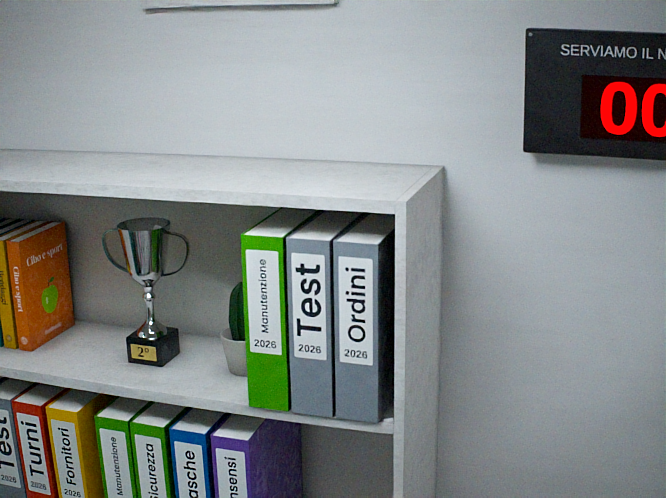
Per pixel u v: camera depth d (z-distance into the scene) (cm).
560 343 174.2
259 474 172.0
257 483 171.3
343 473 195.3
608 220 165.2
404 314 149.7
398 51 168.7
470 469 187.2
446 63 166.6
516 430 181.8
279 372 159.5
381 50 169.6
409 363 155.3
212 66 180.6
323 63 173.6
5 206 203.8
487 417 182.9
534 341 175.7
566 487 181.8
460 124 168.9
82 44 188.1
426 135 171.4
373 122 173.8
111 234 196.8
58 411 177.5
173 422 174.0
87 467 180.8
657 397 171.0
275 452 180.1
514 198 169.5
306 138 178.7
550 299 172.5
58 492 183.8
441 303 178.8
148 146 189.7
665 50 149.4
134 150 191.0
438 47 166.2
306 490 199.4
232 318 174.1
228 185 157.7
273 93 178.3
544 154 165.6
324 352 155.7
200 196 155.2
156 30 182.2
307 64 174.7
